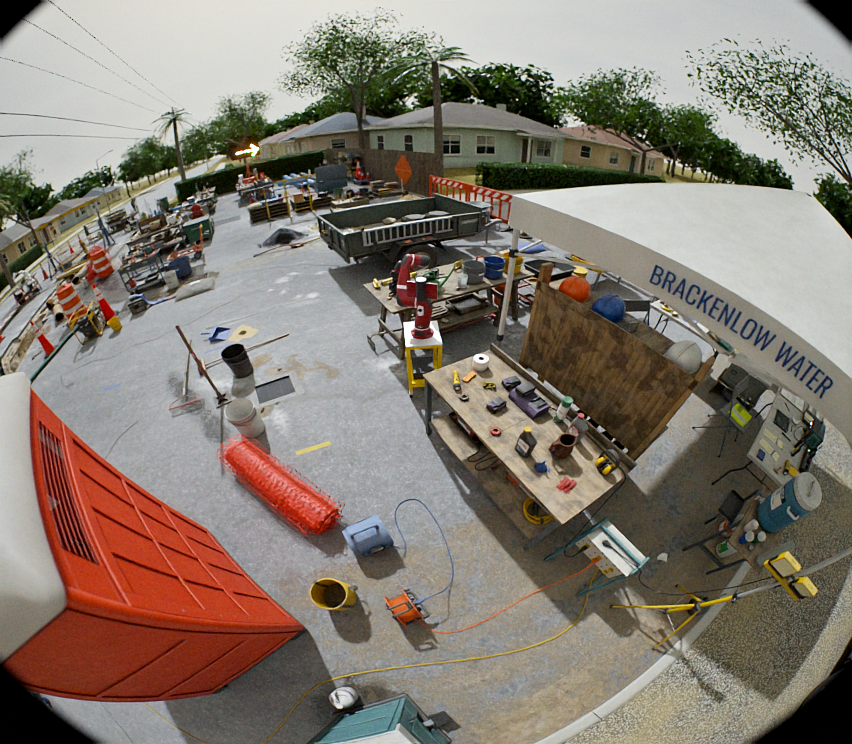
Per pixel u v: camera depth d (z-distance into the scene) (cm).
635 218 146.3
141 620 45.7
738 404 253.3
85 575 41.1
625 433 198.7
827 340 69.4
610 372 195.5
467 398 227.3
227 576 146.4
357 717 88.4
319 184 1147.0
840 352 63.5
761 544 114.4
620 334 178.6
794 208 108.1
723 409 252.8
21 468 43.7
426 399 266.4
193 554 132.5
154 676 47.9
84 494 76.2
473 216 549.3
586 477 175.3
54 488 94.3
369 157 1291.0
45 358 395.5
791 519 101.9
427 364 336.0
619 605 157.1
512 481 237.6
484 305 421.9
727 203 130.5
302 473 249.3
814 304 80.4
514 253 217.1
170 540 124.0
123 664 35.7
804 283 87.9
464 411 220.5
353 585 174.2
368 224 622.0
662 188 152.0
